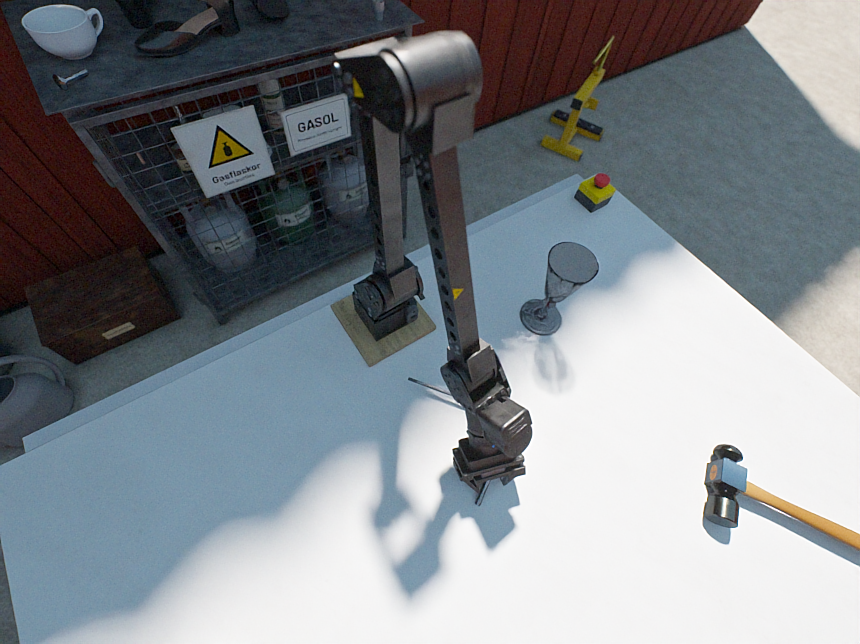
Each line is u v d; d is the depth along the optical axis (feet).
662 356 2.943
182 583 2.015
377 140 1.534
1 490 2.138
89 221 4.879
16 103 3.770
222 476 2.272
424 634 2.006
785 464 2.623
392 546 2.181
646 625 2.113
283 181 4.923
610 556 2.258
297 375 2.608
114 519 2.122
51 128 4.052
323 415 2.496
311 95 4.887
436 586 2.110
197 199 3.782
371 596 2.062
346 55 1.323
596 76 7.114
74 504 2.138
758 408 2.807
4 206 4.294
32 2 3.294
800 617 2.198
